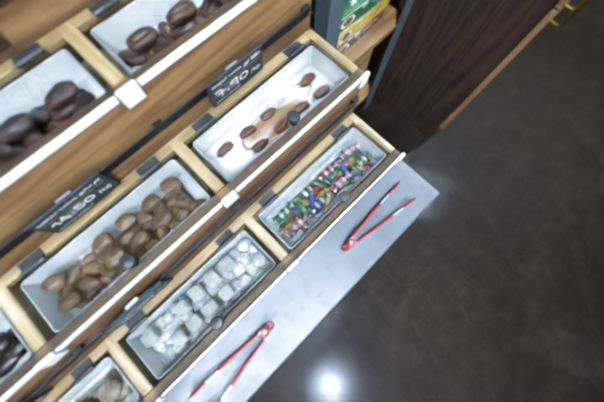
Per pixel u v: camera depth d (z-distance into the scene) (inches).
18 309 18.05
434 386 46.23
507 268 50.99
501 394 46.09
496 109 58.85
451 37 39.28
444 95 46.94
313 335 47.84
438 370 46.81
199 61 17.74
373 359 47.08
